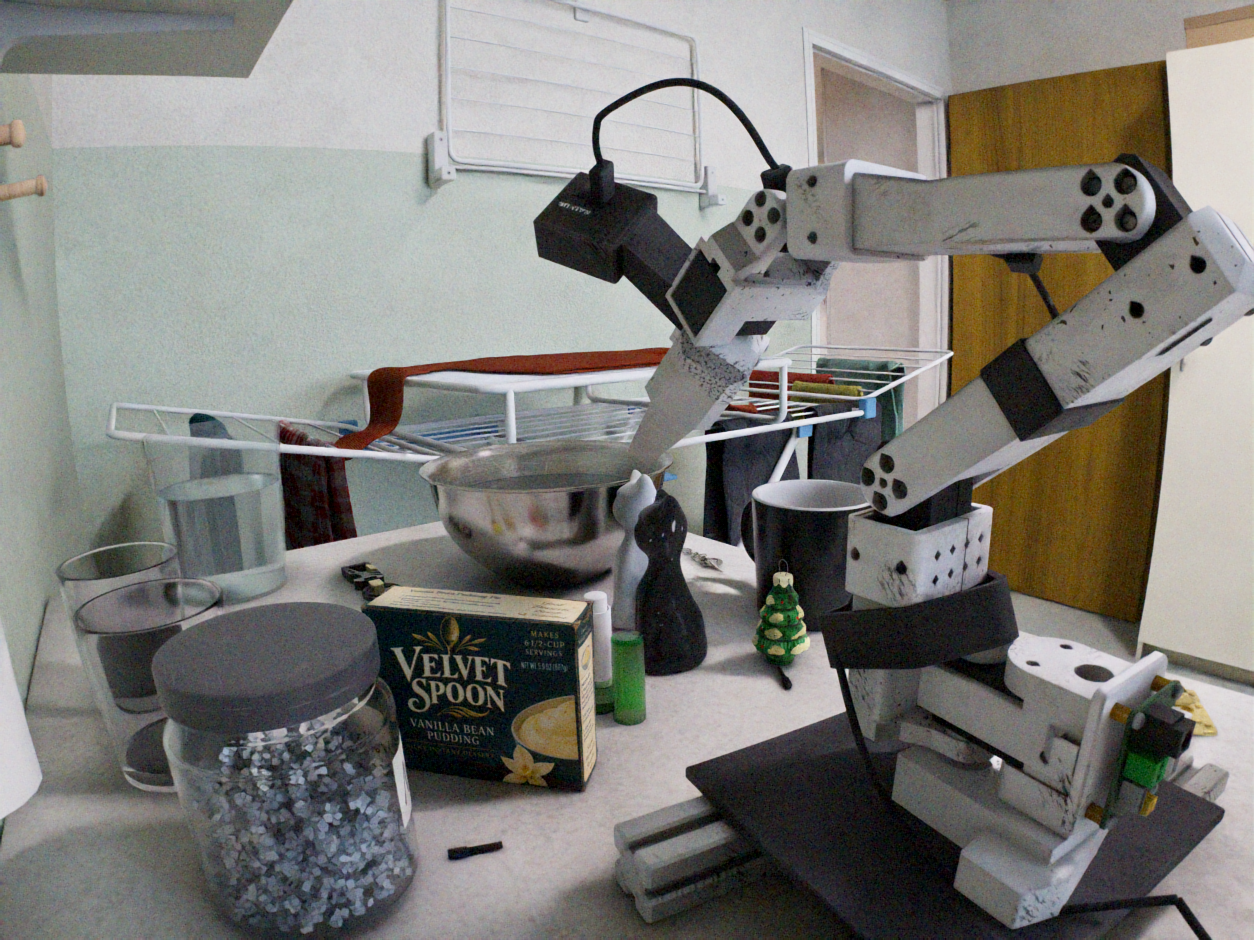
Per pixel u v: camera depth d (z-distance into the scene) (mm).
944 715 243
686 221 1910
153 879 255
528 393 1690
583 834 304
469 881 273
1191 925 165
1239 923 204
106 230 1103
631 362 1121
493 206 1567
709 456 1310
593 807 323
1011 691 216
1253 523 1711
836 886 219
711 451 1311
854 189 239
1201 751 309
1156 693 183
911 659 238
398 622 336
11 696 180
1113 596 2362
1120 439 2286
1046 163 2340
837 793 269
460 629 330
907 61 2469
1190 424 1837
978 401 209
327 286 1373
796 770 287
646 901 248
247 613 277
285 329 1335
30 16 393
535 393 1702
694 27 1836
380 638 339
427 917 252
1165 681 190
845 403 1523
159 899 244
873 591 252
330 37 1285
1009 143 2441
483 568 662
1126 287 166
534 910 257
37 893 236
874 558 250
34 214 777
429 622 333
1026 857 201
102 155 1074
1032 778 211
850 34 2245
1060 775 198
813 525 484
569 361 1222
